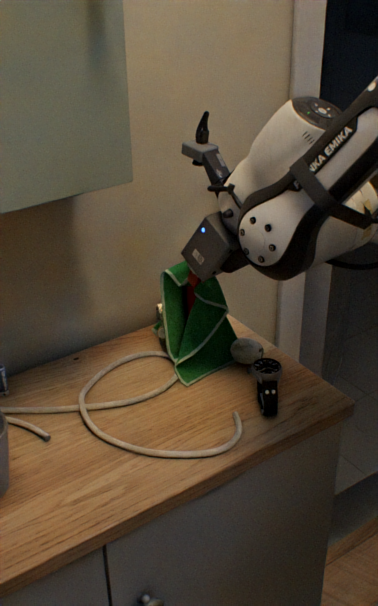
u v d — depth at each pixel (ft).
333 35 12.496
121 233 3.605
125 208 3.555
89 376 3.509
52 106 2.547
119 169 2.819
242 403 3.302
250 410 3.256
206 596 3.327
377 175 10.690
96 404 3.271
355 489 6.898
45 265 3.427
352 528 6.487
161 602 2.970
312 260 2.425
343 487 6.943
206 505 3.023
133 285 3.793
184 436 3.108
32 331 3.544
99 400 3.341
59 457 3.006
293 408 3.263
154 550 2.945
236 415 3.184
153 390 3.401
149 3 3.167
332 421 3.255
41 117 2.541
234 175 2.826
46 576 2.632
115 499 2.791
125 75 2.661
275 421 3.185
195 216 3.839
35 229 3.314
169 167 3.604
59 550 2.579
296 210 2.302
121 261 3.680
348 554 6.241
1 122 2.465
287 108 2.554
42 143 2.585
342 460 7.272
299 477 3.357
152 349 3.708
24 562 2.535
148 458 2.991
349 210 2.319
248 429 3.141
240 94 3.668
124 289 3.769
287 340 4.684
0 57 2.370
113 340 3.790
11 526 2.681
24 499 2.800
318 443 3.327
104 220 3.513
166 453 2.979
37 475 2.915
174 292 3.494
